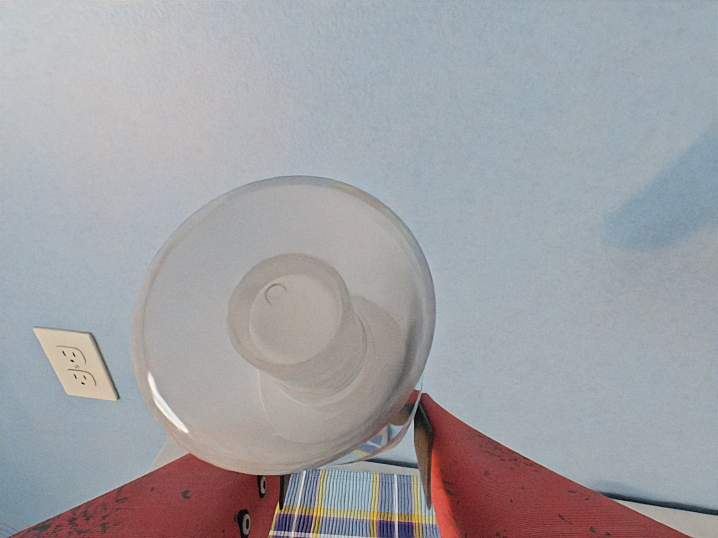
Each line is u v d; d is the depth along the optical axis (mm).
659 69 263
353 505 460
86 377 502
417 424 119
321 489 474
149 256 399
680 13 248
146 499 70
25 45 309
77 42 303
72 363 491
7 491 704
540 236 333
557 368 404
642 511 470
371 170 323
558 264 344
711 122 275
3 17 301
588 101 278
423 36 271
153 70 306
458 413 457
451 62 277
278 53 288
